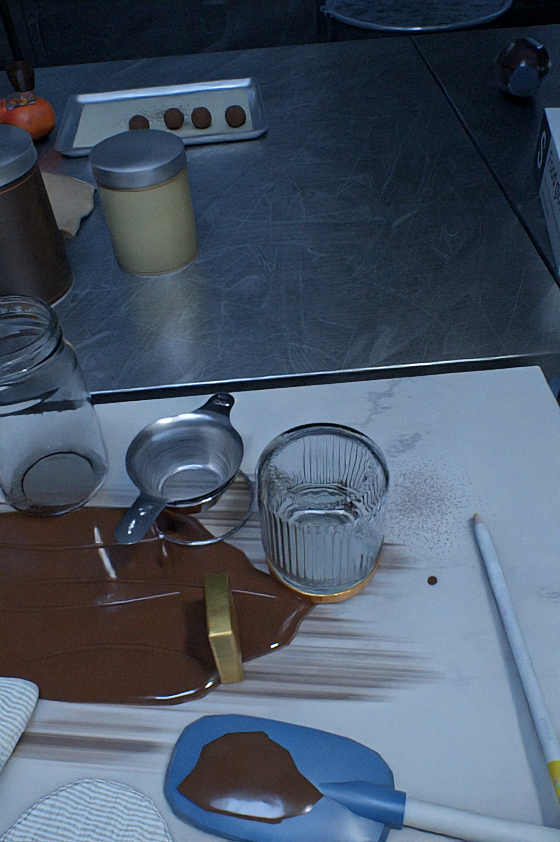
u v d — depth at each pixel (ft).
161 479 1.542
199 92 3.267
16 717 1.225
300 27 7.102
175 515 1.560
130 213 2.077
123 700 1.275
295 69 3.434
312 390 1.826
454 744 1.193
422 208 2.436
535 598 1.374
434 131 2.858
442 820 1.072
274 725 1.197
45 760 1.213
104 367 1.940
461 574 1.422
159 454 1.533
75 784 1.170
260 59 3.561
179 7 6.839
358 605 1.387
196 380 1.880
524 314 1.994
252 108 3.105
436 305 2.047
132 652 1.339
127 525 1.320
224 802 1.105
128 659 1.330
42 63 7.116
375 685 1.270
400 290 2.109
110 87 3.413
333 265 2.222
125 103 3.226
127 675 1.307
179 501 1.400
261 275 2.207
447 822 1.071
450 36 3.640
